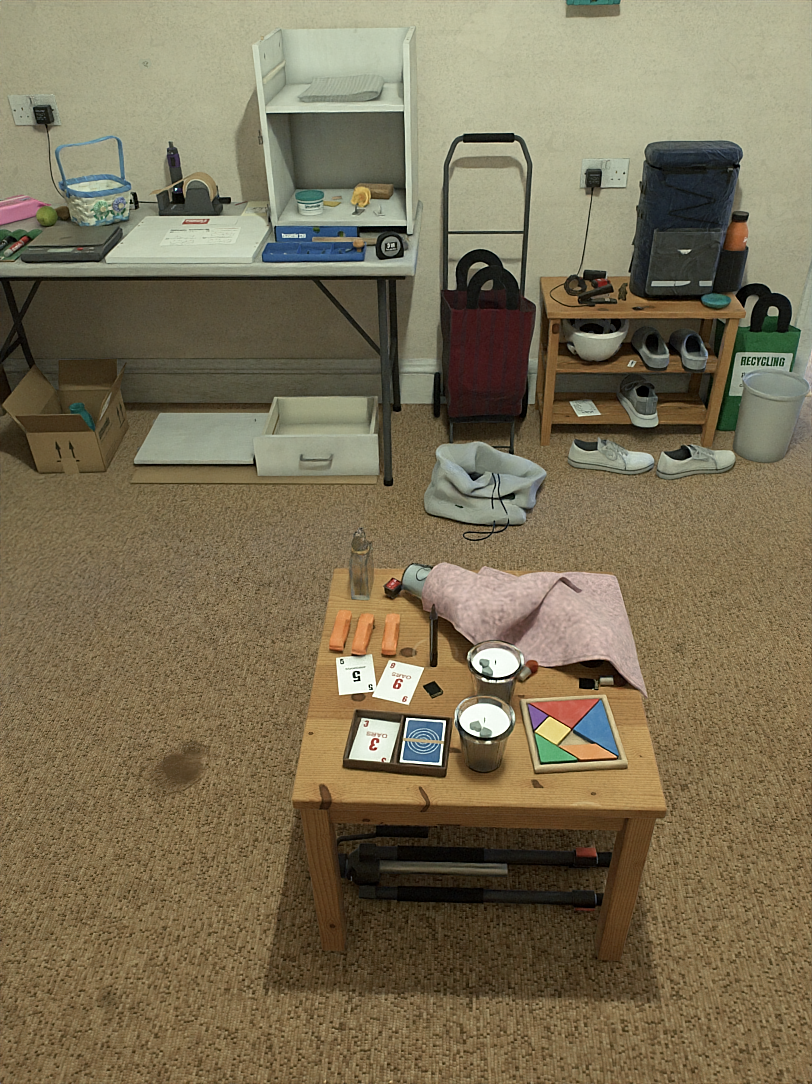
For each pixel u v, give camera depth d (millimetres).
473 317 2654
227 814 1783
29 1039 1438
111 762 1897
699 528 2545
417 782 1292
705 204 2520
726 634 2182
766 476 2761
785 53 2493
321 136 2623
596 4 2390
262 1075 1387
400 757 1308
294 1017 1458
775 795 1794
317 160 2665
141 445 2995
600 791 1272
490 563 2432
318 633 2215
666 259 2585
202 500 2714
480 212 2799
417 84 2584
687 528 2546
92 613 2294
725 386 2907
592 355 2760
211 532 2577
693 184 2491
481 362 2725
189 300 3024
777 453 2802
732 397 2918
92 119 2683
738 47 2489
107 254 2389
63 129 2705
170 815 1784
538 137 2657
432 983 1499
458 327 2662
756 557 2430
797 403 2694
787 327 2791
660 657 2122
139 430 3080
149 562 2466
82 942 1570
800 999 1465
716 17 2448
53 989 1503
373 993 1487
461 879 1655
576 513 2618
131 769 1880
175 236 2451
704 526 2552
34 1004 1484
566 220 2802
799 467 2799
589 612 1484
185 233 2471
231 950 1553
